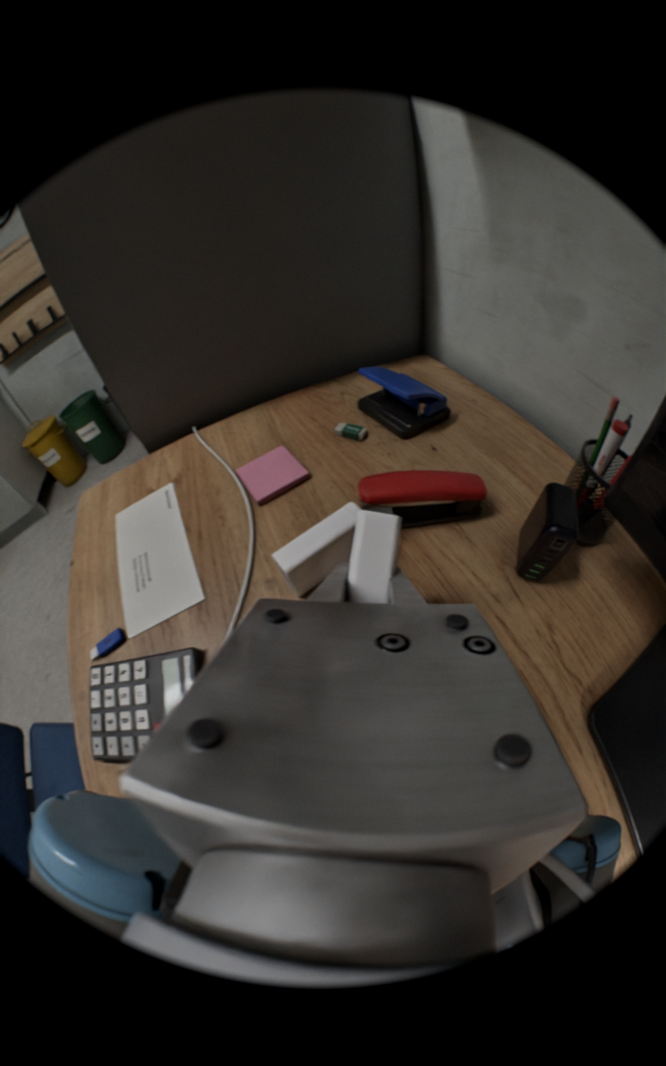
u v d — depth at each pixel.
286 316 0.446
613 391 0.260
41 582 1.354
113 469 1.807
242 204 0.270
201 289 0.356
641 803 0.110
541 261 0.242
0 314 0.916
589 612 0.244
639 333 0.182
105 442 1.755
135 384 0.424
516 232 0.239
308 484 0.395
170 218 0.249
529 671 0.230
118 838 0.066
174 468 0.463
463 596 0.283
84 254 0.230
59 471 1.691
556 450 0.373
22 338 1.128
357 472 0.395
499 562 0.296
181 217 0.254
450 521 0.331
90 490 0.481
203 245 0.303
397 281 0.452
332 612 0.085
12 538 1.628
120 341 0.359
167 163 0.175
